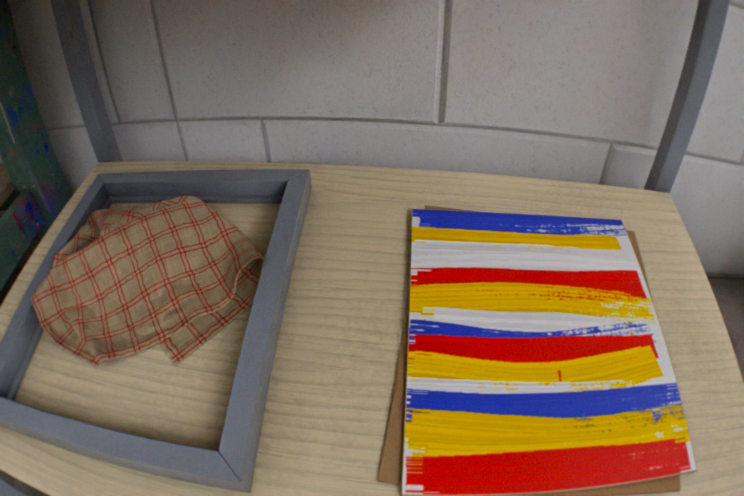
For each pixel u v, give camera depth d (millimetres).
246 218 542
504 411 367
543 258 488
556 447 341
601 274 471
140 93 636
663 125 591
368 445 355
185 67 605
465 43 556
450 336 421
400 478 332
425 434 355
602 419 355
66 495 297
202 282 469
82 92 557
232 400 350
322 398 384
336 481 333
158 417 363
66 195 709
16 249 606
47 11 531
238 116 658
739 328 697
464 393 381
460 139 654
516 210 551
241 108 648
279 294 430
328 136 671
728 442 327
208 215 519
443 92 610
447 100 615
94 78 564
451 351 410
